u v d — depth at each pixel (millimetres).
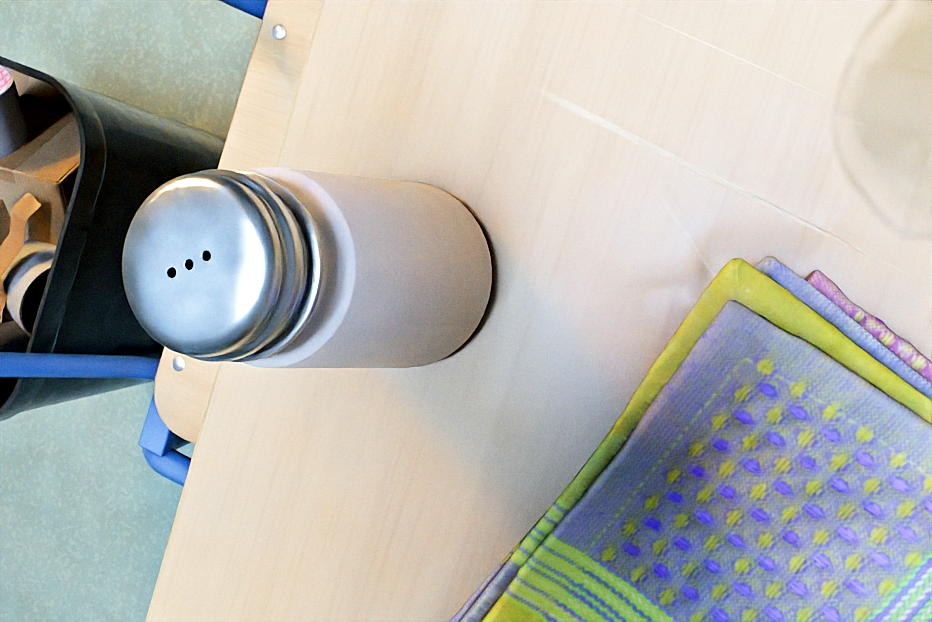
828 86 233
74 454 1281
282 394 290
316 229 180
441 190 262
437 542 271
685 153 246
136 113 748
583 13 255
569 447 257
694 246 245
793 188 236
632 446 225
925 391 217
